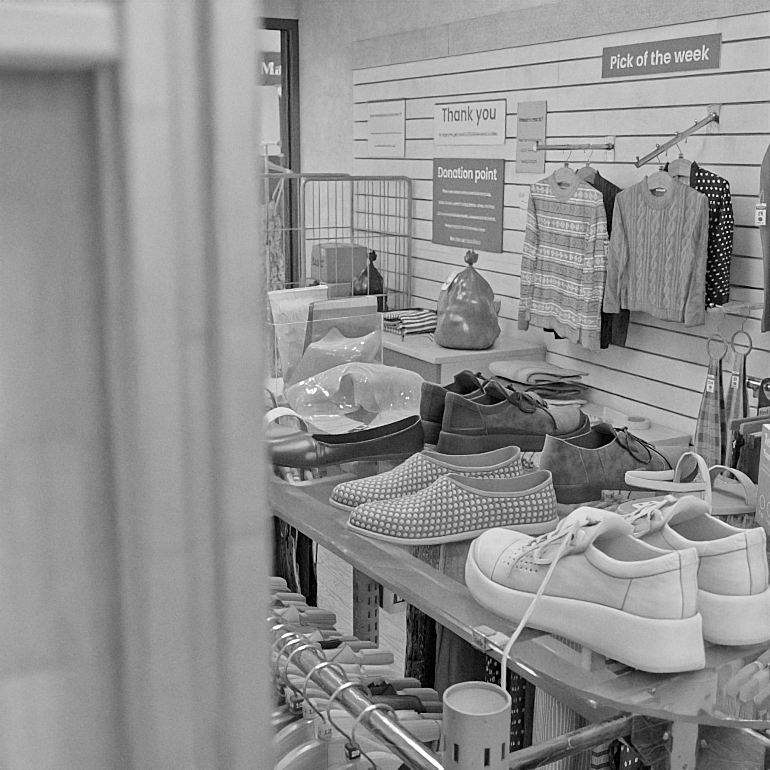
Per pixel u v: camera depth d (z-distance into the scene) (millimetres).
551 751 950
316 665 1146
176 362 233
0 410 247
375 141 5843
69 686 267
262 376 243
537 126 4544
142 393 231
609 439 1528
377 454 1648
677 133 3603
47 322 248
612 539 1075
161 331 230
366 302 2117
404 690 1373
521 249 4744
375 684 1385
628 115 4046
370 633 2246
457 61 5053
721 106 3634
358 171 6069
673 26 3795
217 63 225
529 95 4582
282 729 1191
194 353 242
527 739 1944
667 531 1087
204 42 226
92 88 240
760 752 955
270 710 261
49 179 242
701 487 1387
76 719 270
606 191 4032
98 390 256
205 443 247
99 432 258
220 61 225
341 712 1218
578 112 4305
